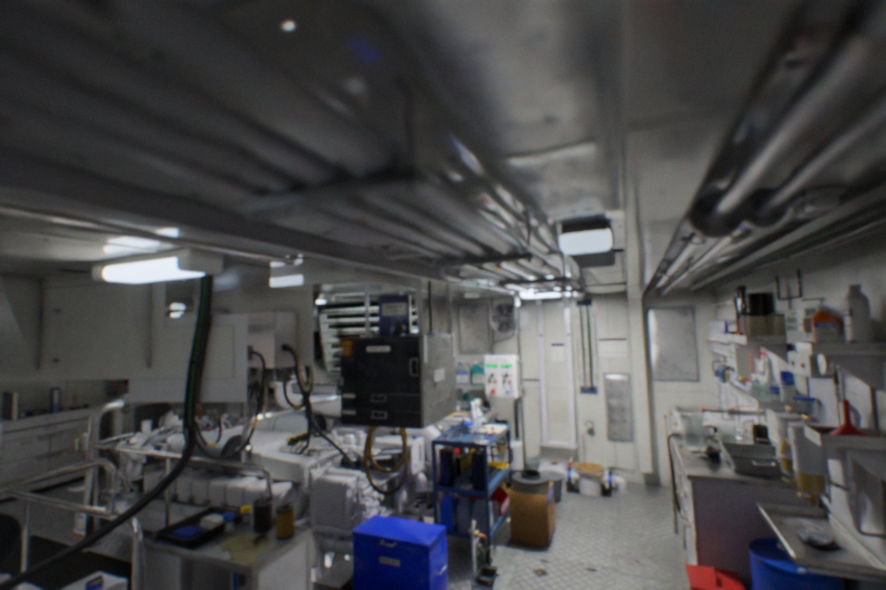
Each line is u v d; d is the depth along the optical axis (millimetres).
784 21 366
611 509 4260
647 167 705
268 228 1418
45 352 2481
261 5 481
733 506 2485
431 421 2673
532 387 5452
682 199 900
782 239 1829
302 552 1712
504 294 3993
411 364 2606
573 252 1630
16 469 5025
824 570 1814
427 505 4501
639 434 4840
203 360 2278
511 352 5585
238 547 1645
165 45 349
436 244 1246
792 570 2062
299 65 591
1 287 2566
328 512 3308
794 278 2503
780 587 2052
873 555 1823
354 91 660
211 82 624
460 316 5870
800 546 1972
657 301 4948
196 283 3042
